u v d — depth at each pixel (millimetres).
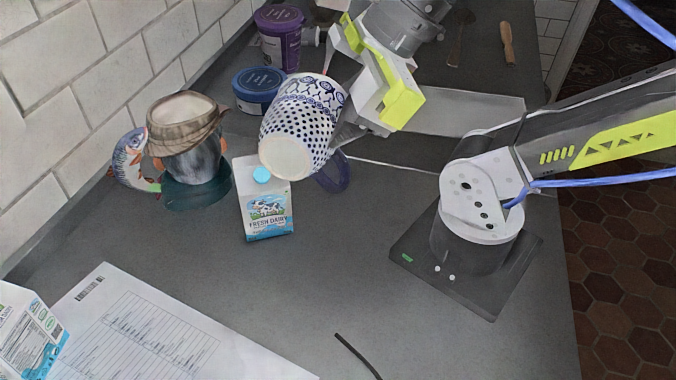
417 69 888
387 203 618
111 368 442
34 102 493
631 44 3015
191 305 495
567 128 367
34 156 507
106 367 443
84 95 560
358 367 451
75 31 528
